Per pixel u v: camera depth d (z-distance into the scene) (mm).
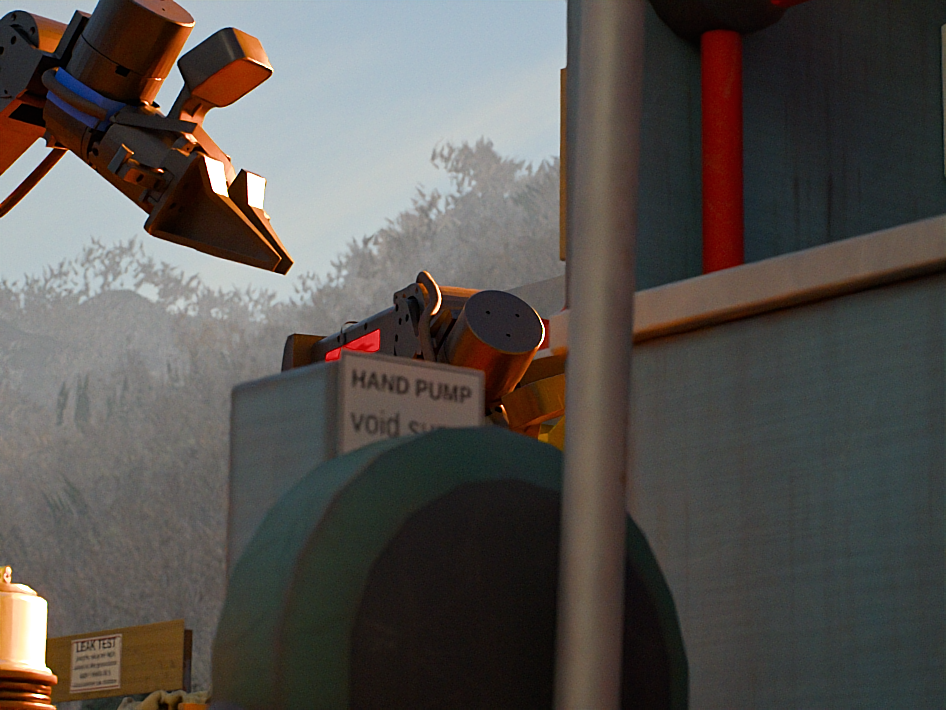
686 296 1240
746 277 1211
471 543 945
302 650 922
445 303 2120
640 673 981
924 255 1131
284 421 1036
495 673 937
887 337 1155
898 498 1138
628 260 952
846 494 1161
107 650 5834
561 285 4840
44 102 1882
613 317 946
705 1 1335
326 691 920
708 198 1335
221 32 1802
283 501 972
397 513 946
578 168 960
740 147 1341
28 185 1969
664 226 1340
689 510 1235
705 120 1344
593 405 941
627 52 960
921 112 1467
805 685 1166
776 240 1386
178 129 1804
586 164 956
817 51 1425
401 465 959
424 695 923
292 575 930
